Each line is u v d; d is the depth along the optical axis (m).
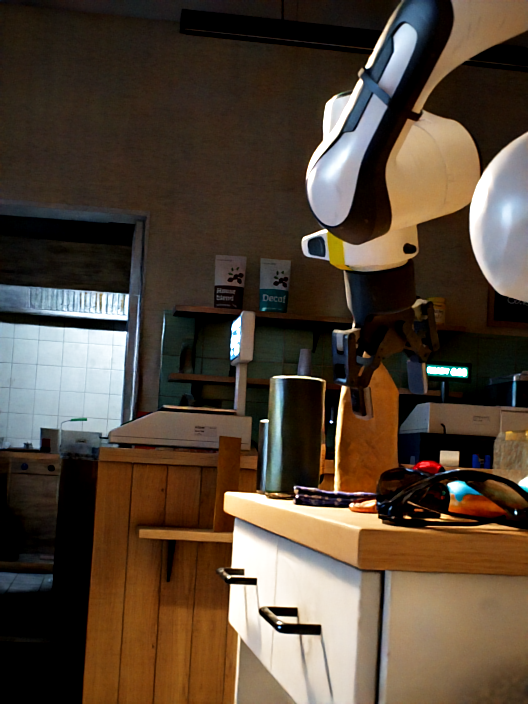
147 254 5.837
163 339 5.804
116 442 3.546
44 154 5.802
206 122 5.935
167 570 3.380
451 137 1.137
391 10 5.653
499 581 0.896
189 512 3.410
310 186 1.120
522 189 0.676
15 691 4.445
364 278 1.246
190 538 3.216
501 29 0.996
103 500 3.376
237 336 3.754
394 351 1.299
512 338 6.069
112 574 3.363
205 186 5.907
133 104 5.887
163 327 5.809
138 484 3.395
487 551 0.876
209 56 5.965
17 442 9.580
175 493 3.409
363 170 1.069
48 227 9.758
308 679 1.076
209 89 5.951
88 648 3.337
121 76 5.890
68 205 5.787
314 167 1.115
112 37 5.899
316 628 1.034
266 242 5.930
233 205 5.920
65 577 6.336
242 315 3.695
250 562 1.509
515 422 3.841
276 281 5.766
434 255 6.054
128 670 3.349
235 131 5.953
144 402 5.776
